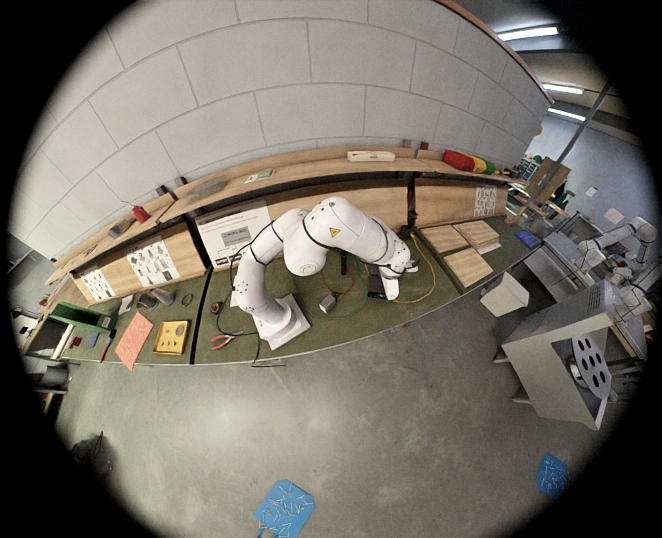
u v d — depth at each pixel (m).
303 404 0.880
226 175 0.502
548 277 1.156
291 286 0.633
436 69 0.322
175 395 0.758
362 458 0.600
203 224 0.597
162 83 0.177
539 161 2.280
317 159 0.574
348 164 0.515
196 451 0.498
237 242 0.679
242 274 0.322
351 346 1.185
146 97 0.178
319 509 0.346
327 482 0.486
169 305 0.546
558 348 0.413
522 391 0.642
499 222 0.951
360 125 0.514
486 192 0.899
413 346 1.139
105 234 0.375
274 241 0.342
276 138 0.483
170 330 0.463
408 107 0.464
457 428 0.631
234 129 0.401
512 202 3.270
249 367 1.046
